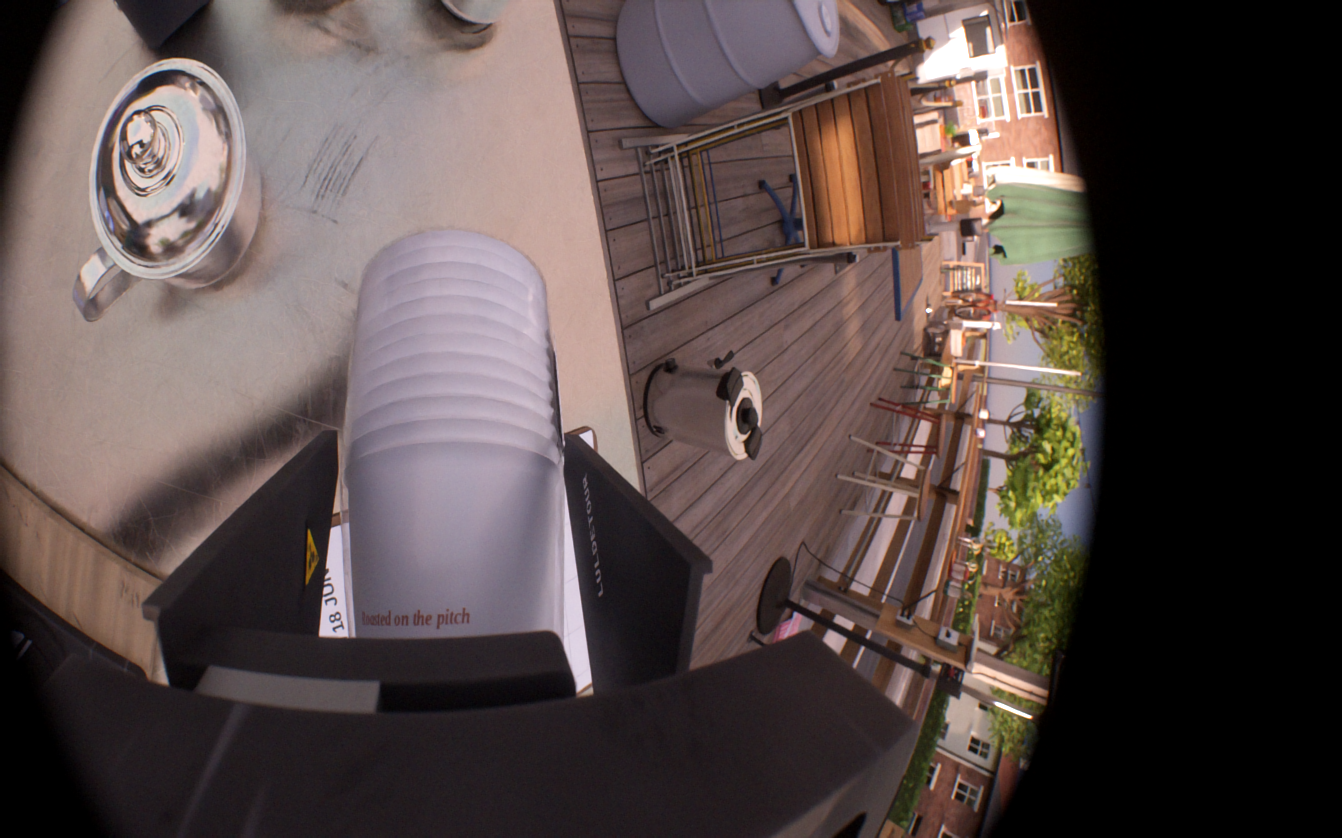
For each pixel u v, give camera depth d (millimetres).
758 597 2223
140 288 188
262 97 218
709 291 1747
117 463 184
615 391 386
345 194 254
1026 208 1271
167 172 128
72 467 165
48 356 152
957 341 4422
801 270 2228
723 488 1908
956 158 1900
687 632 59
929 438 3502
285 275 238
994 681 1294
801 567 2547
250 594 55
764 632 2262
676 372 1480
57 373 156
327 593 260
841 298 2621
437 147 284
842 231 1077
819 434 2515
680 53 1166
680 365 1672
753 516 2091
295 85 228
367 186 261
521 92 314
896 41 4029
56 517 153
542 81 323
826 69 2447
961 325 4462
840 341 2642
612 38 1391
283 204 233
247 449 232
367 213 263
